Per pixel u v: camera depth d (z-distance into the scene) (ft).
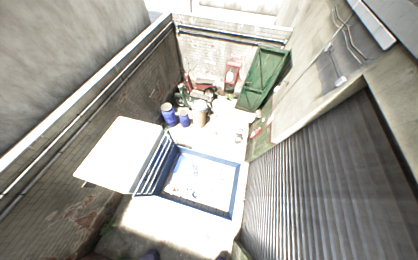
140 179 5.555
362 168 3.082
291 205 5.024
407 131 2.181
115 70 6.522
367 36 3.365
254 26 9.085
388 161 2.668
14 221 4.379
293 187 5.232
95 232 8.291
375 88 2.842
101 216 8.425
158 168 6.728
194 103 11.129
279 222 5.483
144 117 10.076
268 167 7.815
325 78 4.462
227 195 8.156
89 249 8.185
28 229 4.818
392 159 2.618
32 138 4.323
